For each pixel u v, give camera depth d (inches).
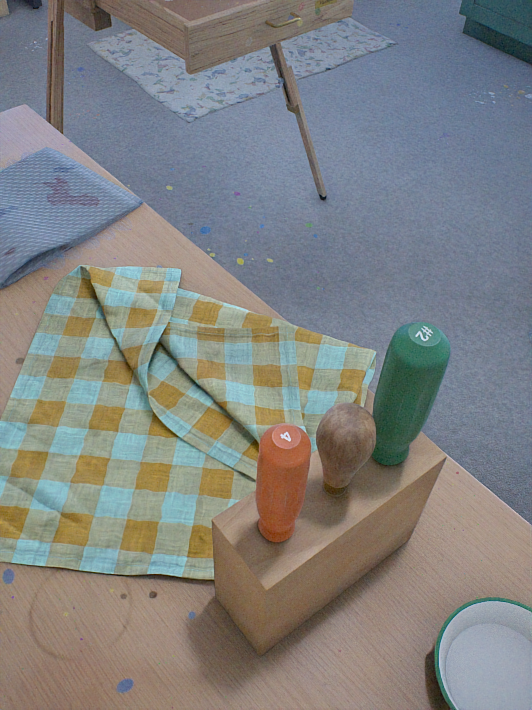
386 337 70.12
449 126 97.46
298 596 15.46
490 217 83.98
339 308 72.56
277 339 23.40
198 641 17.12
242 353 23.10
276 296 73.34
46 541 18.61
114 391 21.99
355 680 16.66
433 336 12.80
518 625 17.34
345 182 87.41
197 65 45.01
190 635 17.21
